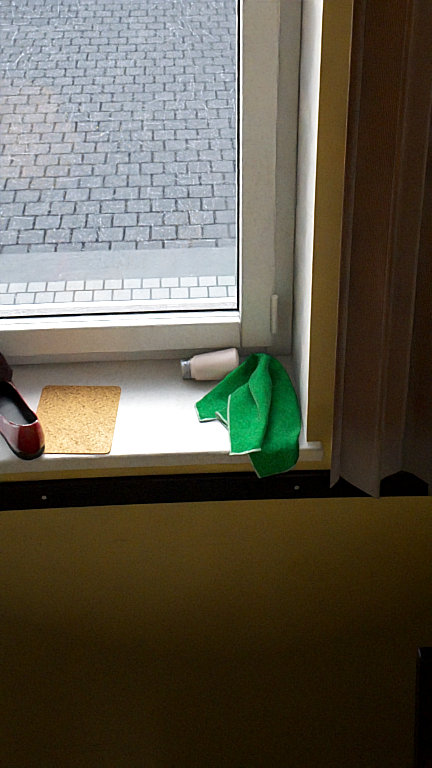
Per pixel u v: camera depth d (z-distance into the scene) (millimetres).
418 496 1945
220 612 2062
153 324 2009
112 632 2075
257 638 2096
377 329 1618
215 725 2200
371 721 2209
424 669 1667
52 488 1890
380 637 2104
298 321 1945
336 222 1675
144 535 1967
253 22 1734
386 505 1953
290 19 1757
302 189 1819
